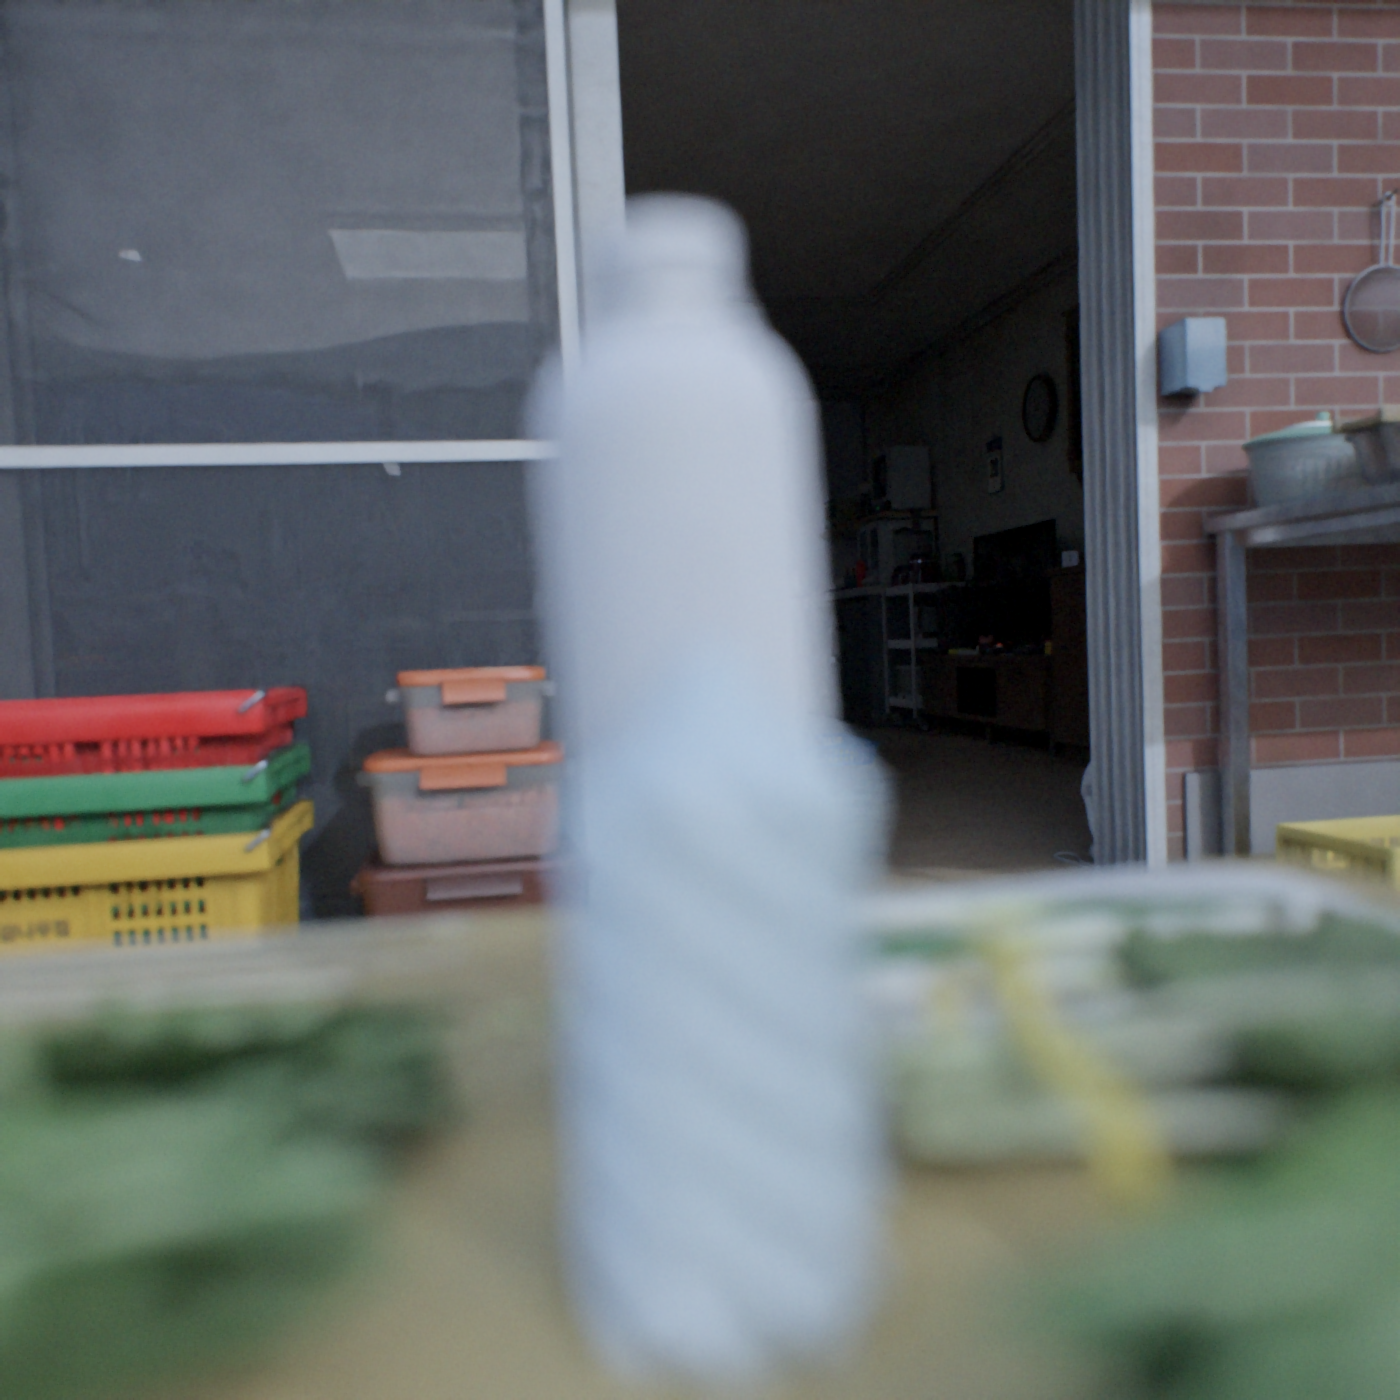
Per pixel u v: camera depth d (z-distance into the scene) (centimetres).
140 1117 29.7
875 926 66.5
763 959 26.8
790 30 363.5
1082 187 279.2
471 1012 54.8
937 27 365.8
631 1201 28.0
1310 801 267.1
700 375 37.2
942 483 774.3
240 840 183.3
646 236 38.4
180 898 185.8
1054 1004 51.9
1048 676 551.7
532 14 237.1
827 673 877.9
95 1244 24.7
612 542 37.6
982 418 707.8
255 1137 29.9
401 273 235.3
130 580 237.4
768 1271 26.9
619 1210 28.0
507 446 239.1
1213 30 257.4
